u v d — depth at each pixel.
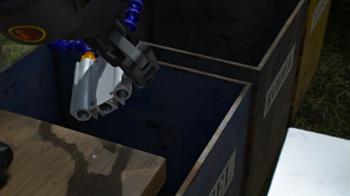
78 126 1.507
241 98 1.156
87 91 0.532
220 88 1.237
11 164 0.596
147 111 1.369
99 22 0.420
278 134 1.750
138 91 1.347
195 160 1.387
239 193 1.375
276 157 1.922
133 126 1.418
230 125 1.111
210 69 1.310
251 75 1.270
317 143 0.663
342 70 2.423
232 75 1.292
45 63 1.377
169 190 1.486
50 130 0.646
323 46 2.607
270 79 1.395
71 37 0.423
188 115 1.319
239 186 1.353
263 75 1.300
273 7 1.671
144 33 1.879
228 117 1.097
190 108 1.305
